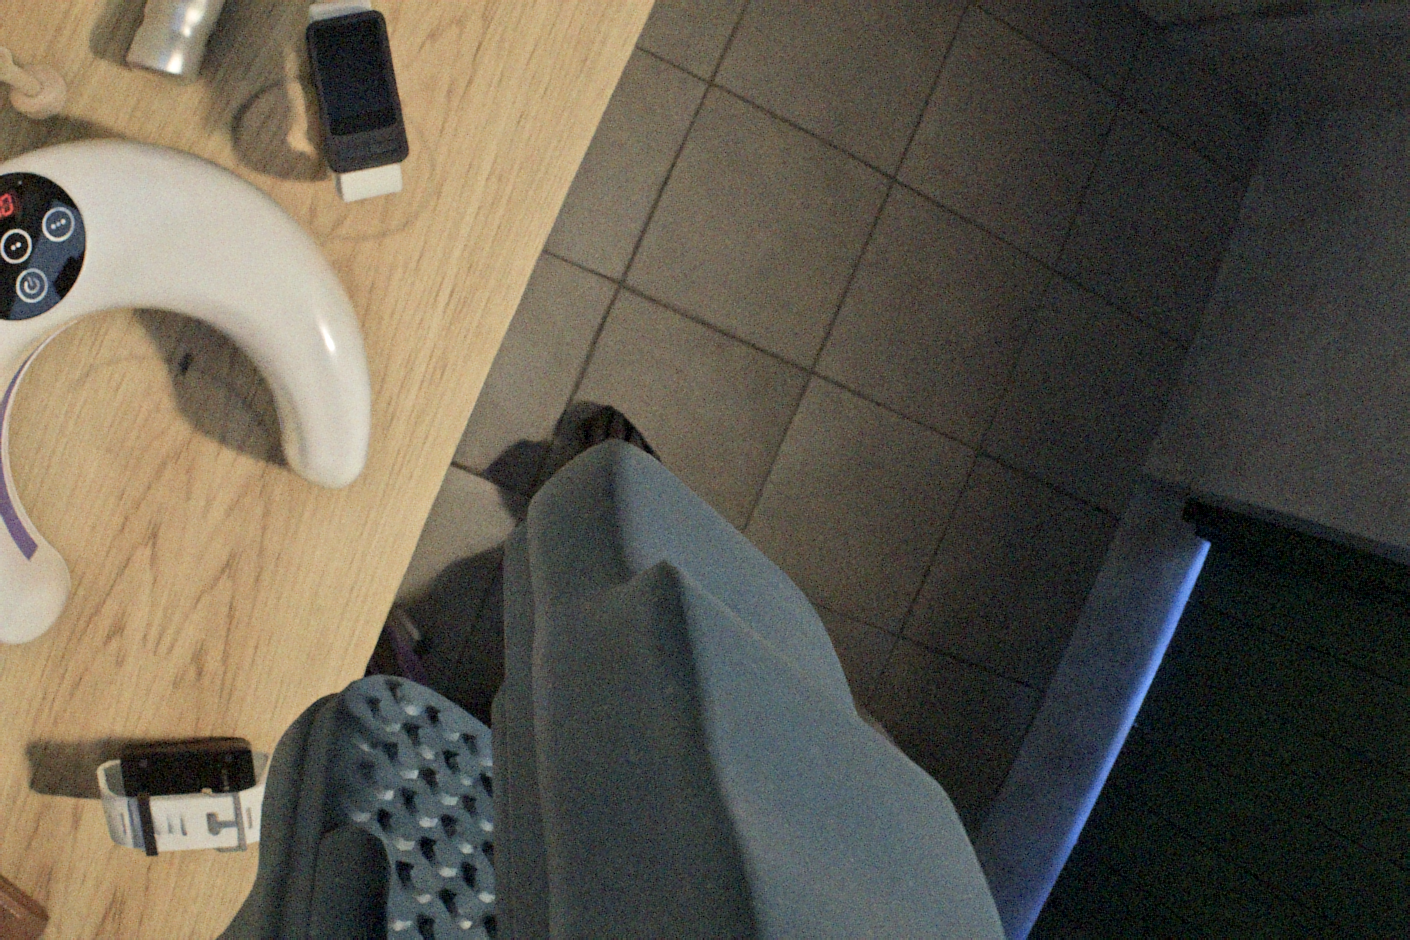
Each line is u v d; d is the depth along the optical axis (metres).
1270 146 1.683
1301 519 1.429
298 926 0.082
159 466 0.511
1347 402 1.410
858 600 1.616
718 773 0.062
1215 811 1.566
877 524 1.606
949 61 1.533
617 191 1.441
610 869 0.060
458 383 0.543
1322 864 1.372
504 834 0.071
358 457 0.475
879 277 1.552
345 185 0.466
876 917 0.063
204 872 0.543
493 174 0.532
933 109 1.537
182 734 0.531
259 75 0.496
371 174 0.468
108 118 0.480
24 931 0.503
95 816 0.524
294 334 0.447
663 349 1.487
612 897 0.059
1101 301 1.653
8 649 0.502
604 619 0.077
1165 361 1.700
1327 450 1.417
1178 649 1.746
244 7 0.489
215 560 0.524
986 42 1.544
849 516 1.593
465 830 0.103
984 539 1.657
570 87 0.535
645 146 1.441
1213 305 1.696
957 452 1.624
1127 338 1.675
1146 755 1.723
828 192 1.515
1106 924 1.656
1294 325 1.536
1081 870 1.745
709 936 0.053
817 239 1.521
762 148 1.482
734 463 1.536
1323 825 1.403
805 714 0.076
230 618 0.530
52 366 0.490
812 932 0.055
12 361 0.422
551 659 0.078
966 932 0.072
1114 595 1.736
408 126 0.518
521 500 1.467
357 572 0.543
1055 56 1.578
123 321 0.496
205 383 0.511
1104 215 1.634
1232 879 1.492
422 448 0.543
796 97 1.484
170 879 0.538
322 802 0.092
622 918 0.057
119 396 0.501
